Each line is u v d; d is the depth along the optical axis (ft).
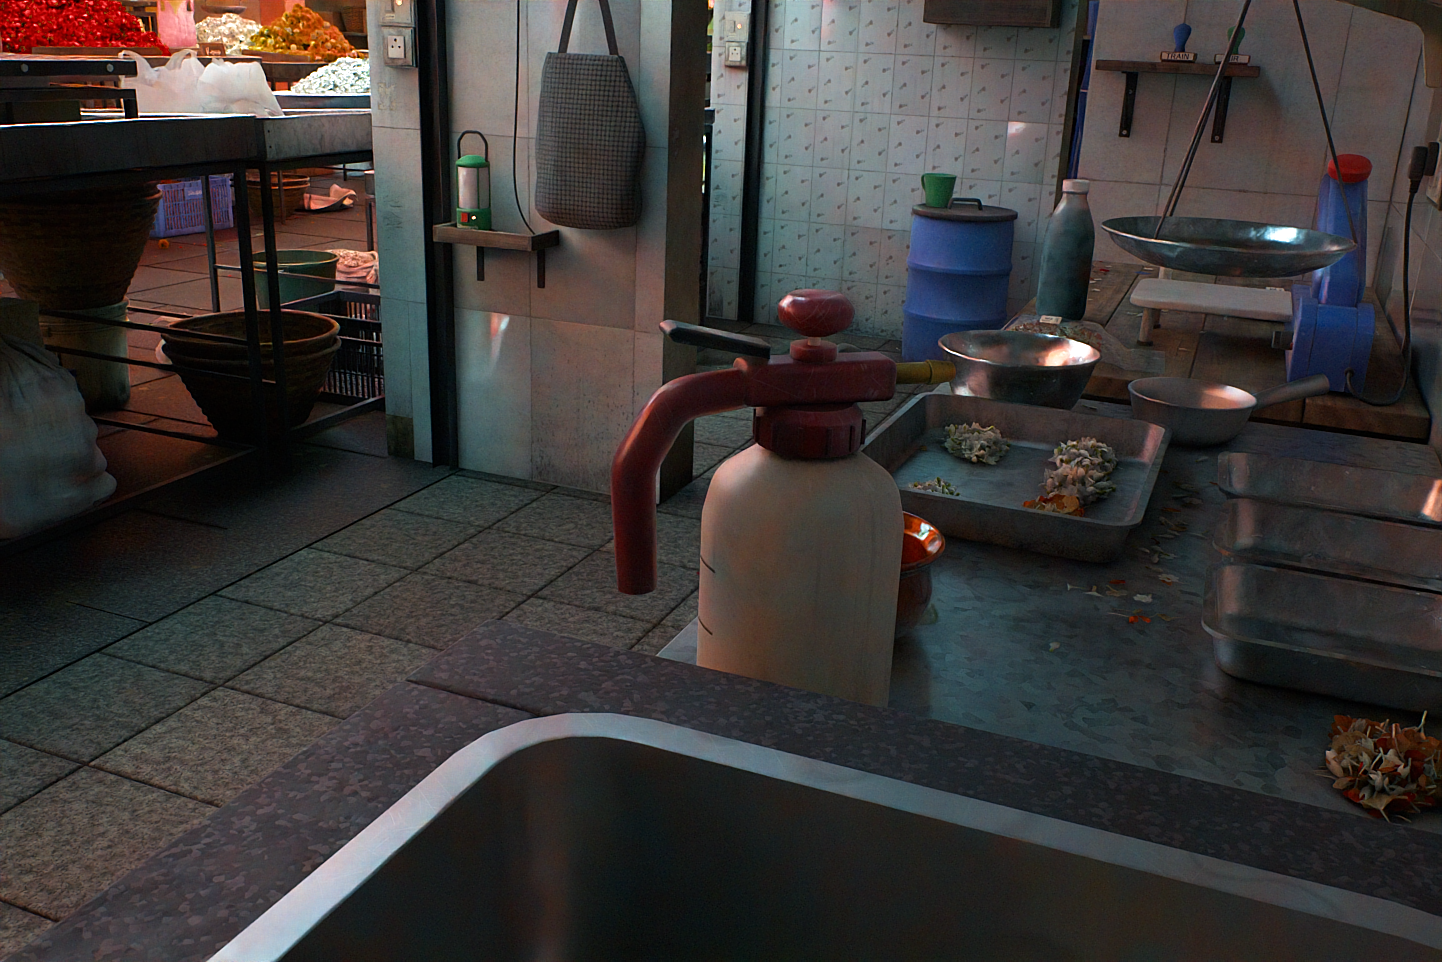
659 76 9.792
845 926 1.721
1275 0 8.084
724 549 2.455
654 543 2.465
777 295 17.884
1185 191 8.609
